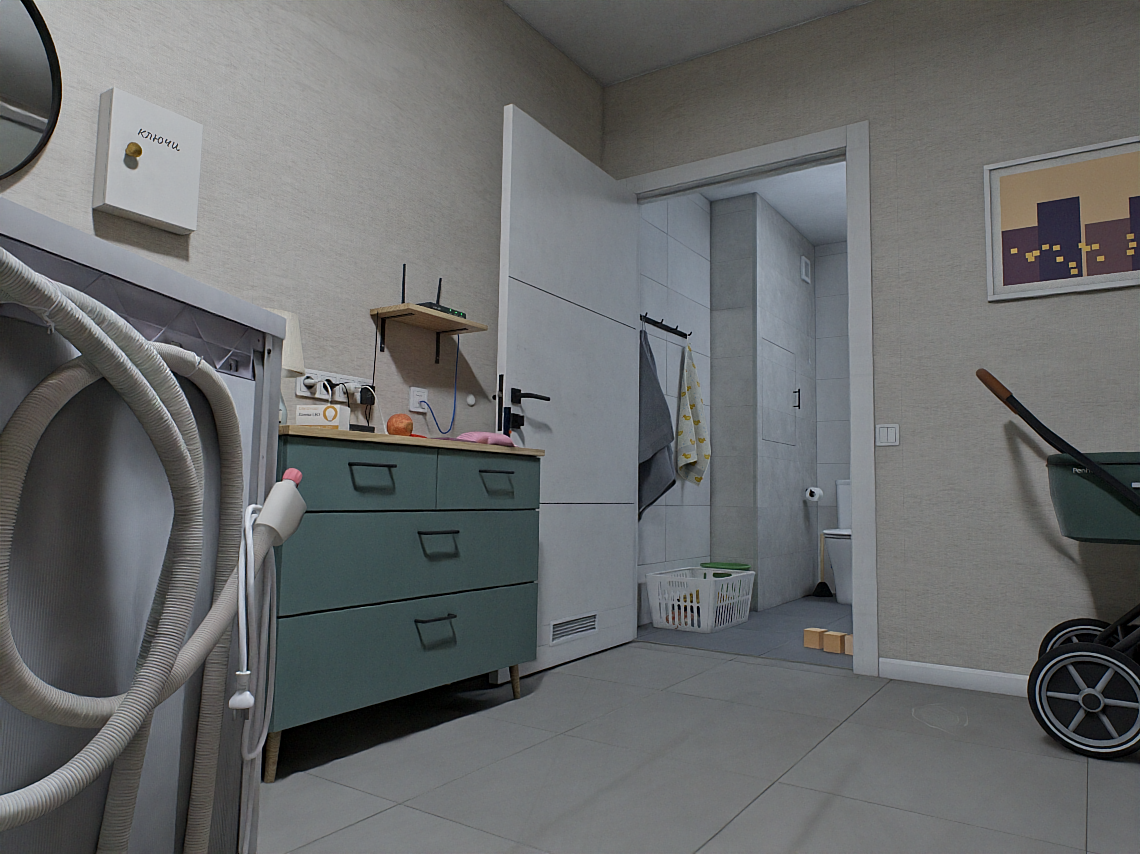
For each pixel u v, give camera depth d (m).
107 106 1.820
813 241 5.616
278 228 2.246
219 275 2.088
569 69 3.574
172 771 0.802
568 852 1.431
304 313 2.311
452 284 2.859
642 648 3.354
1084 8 2.715
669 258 4.373
